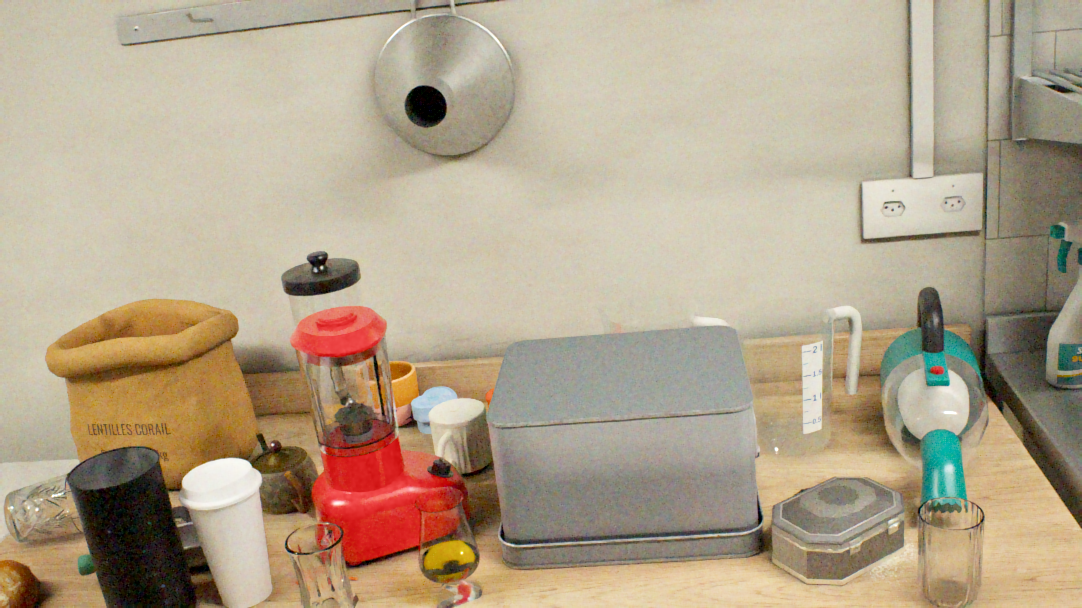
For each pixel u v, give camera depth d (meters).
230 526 1.193
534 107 1.580
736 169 1.584
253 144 1.639
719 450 1.184
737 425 1.173
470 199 1.637
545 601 1.187
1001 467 1.341
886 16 1.490
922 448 1.260
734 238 1.620
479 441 1.475
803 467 1.402
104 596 1.193
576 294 1.674
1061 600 1.078
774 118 1.553
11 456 1.877
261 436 1.523
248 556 1.217
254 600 1.240
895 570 1.163
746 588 1.166
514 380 1.304
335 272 1.479
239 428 1.562
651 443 1.188
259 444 1.660
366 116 1.608
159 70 1.612
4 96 1.648
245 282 1.719
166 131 1.644
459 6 1.540
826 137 1.555
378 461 1.271
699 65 1.537
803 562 1.156
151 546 1.169
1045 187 1.543
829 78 1.526
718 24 1.515
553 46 1.547
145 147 1.656
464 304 1.697
